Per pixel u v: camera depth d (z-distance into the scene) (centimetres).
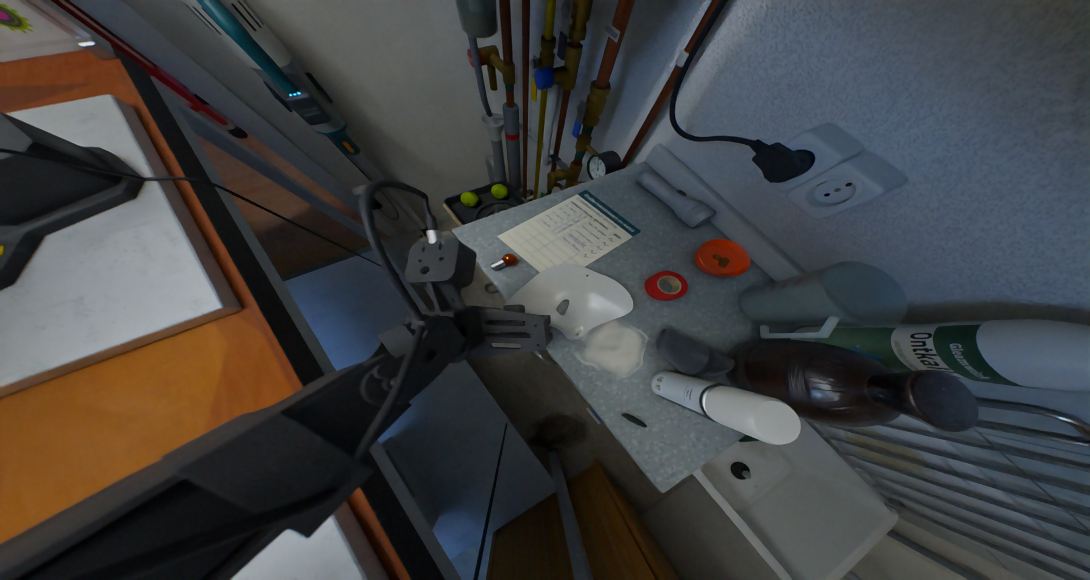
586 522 72.6
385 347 16.7
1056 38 16.0
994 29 17.2
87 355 19.8
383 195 95.7
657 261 39.2
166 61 44.1
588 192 42.1
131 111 28.5
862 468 50.6
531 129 71.8
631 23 34.6
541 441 101.0
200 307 21.6
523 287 34.4
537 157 67.8
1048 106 17.3
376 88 62.5
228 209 30.9
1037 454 28.8
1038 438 27.9
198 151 33.8
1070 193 18.6
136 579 5.4
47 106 26.4
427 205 17.4
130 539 5.5
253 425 7.3
